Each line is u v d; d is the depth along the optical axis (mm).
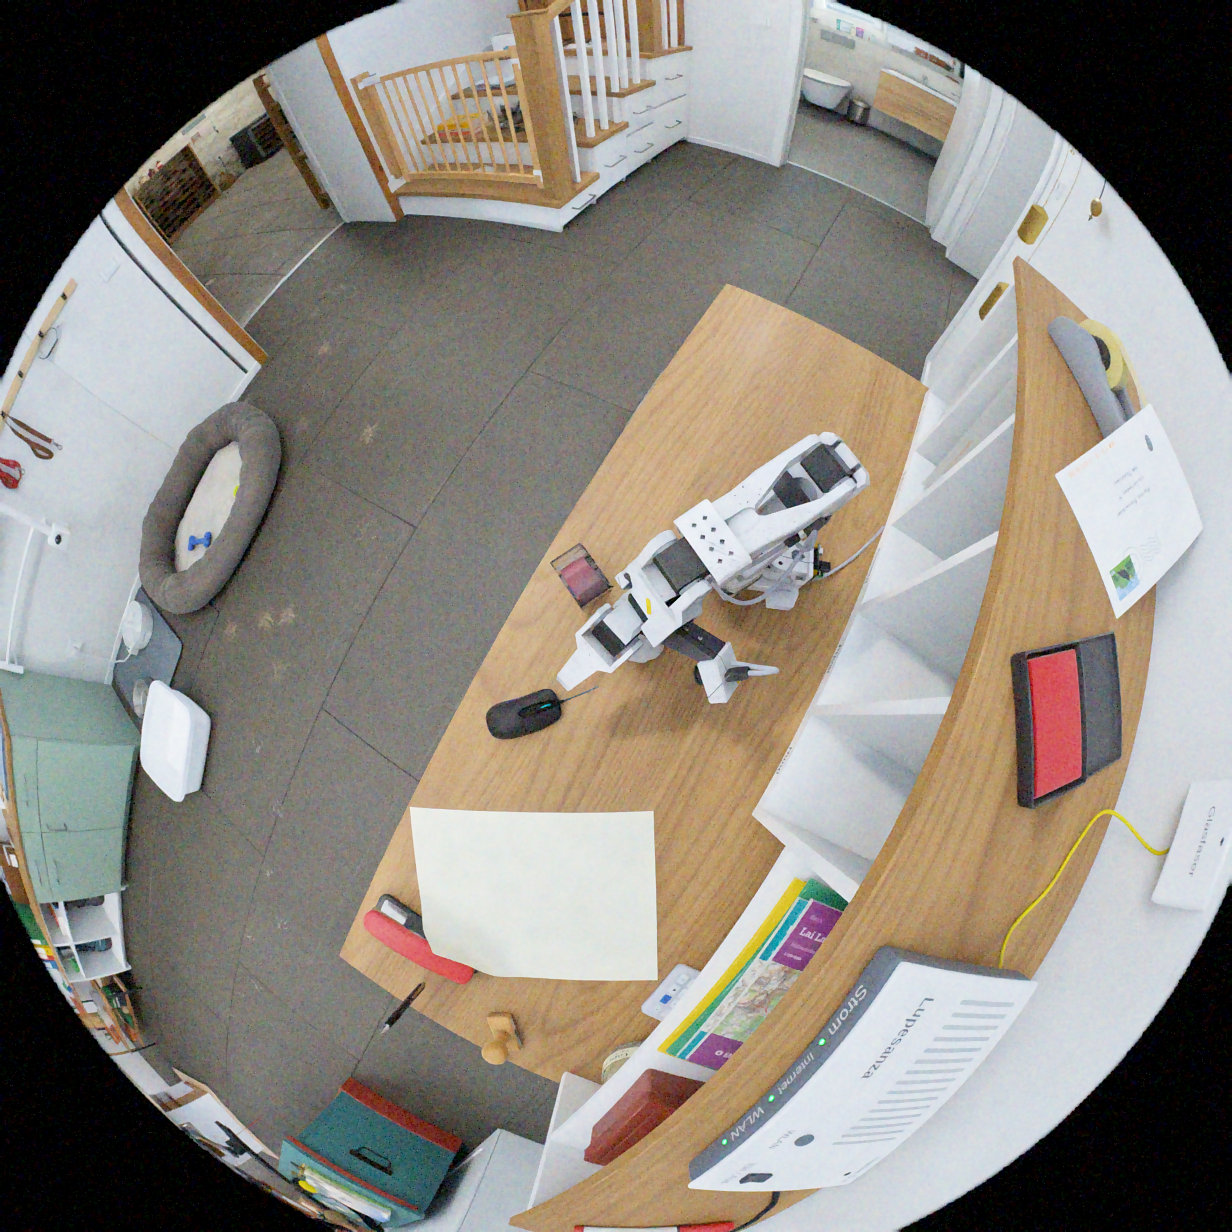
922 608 422
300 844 1262
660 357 1448
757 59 935
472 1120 1073
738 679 381
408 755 1294
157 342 971
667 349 1452
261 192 2022
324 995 1172
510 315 1506
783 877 370
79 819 904
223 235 1929
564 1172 271
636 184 1628
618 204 1601
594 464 1396
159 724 1272
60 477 783
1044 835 207
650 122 1393
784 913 359
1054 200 376
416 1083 1106
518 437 1422
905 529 532
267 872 1249
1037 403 251
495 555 1368
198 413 1382
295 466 1460
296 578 1392
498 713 532
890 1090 155
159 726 1273
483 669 561
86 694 1152
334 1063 1115
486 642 1332
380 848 1255
